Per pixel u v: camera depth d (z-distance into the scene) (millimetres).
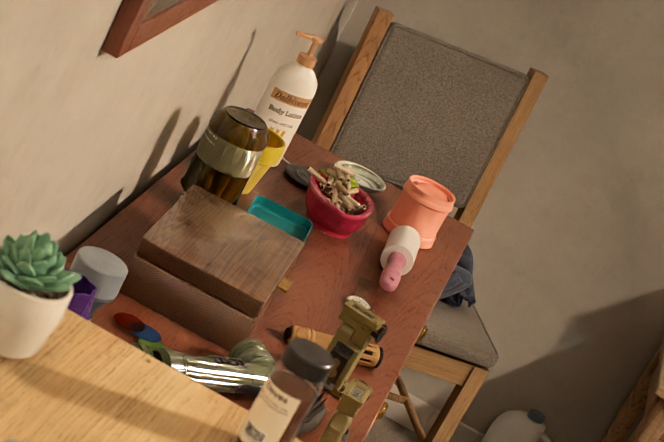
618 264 4003
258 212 2736
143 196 2606
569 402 4143
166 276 2271
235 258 2330
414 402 4251
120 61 2092
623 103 3887
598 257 4012
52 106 1903
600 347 4077
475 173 3888
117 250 2406
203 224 2384
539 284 4075
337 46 4046
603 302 4042
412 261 2732
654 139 3890
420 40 3746
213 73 2734
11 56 1657
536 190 4008
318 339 2376
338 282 2633
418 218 2877
